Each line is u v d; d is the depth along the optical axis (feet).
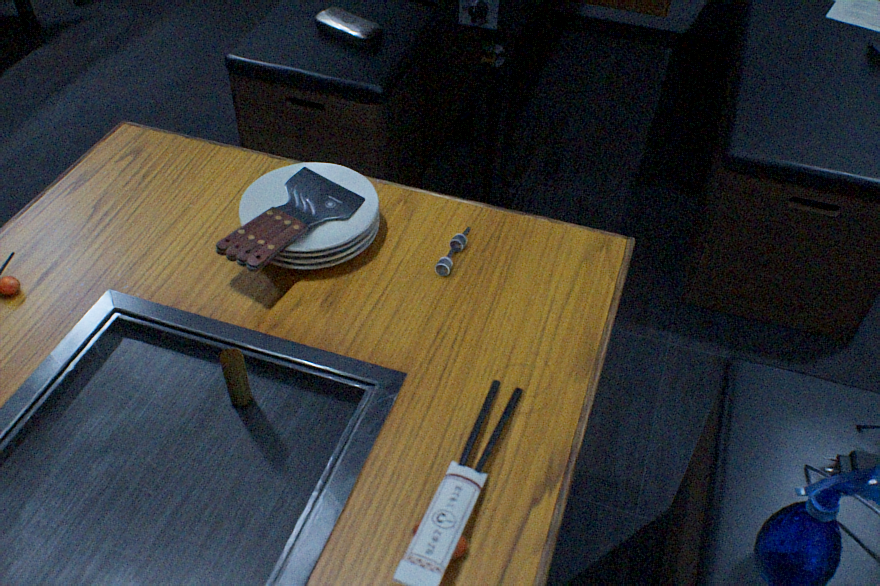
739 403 3.799
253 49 6.025
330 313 2.906
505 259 3.129
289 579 2.192
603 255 3.158
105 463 2.499
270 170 3.495
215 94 8.178
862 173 5.109
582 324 2.896
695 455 4.472
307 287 2.996
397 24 6.347
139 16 9.309
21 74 8.361
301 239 3.004
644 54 8.958
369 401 2.617
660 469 5.176
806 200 6.191
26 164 7.284
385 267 3.082
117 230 3.196
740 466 3.552
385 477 2.434
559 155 7.572
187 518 2.374
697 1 8.645
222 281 3.008
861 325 6.114
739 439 3.654
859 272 5.546
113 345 2.836
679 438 5.348
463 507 2.283
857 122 5.504
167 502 2.409
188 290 2.971
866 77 5.933
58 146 7.489
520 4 5.162
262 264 2.797
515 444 2.528
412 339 2.827
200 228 3.216
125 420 2.614
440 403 2.634
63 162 7.318
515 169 7.402
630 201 7.110
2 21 9.150
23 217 3.238
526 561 2.255
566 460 2.491
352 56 5.976
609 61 8.831
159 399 2.676
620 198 7.136
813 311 5.885
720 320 6.117
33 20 8.807
